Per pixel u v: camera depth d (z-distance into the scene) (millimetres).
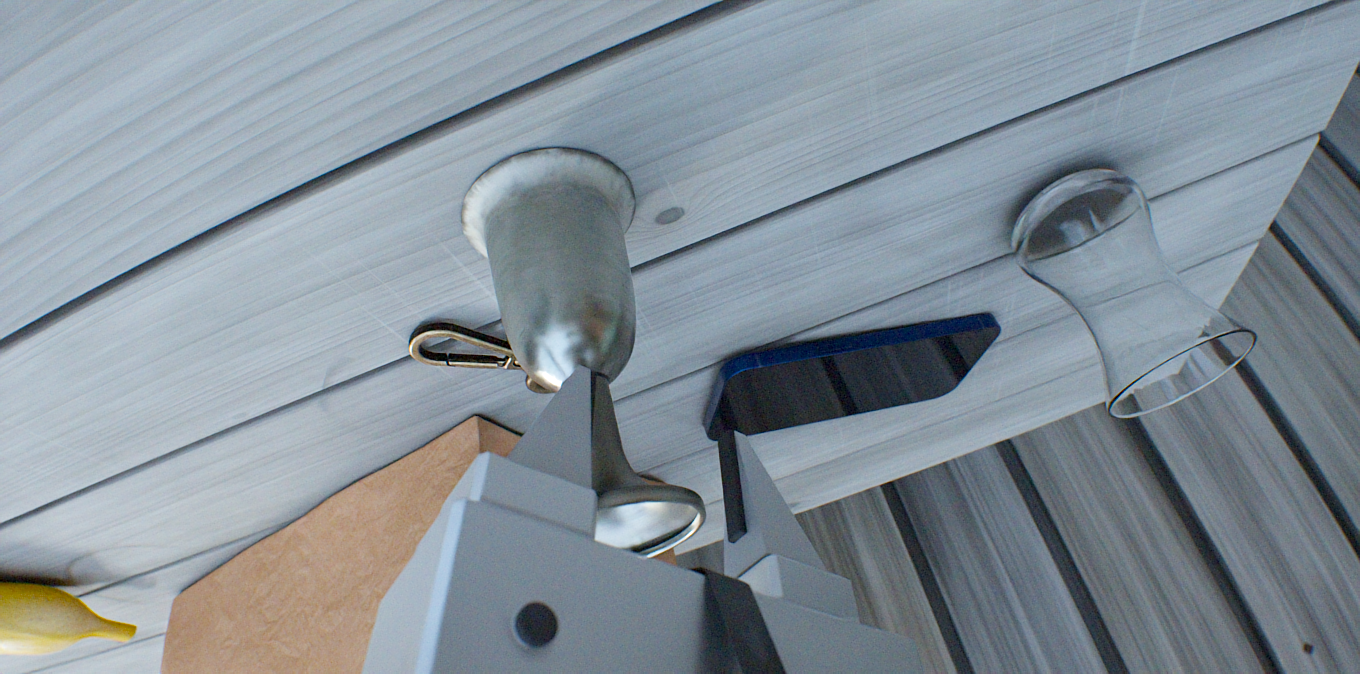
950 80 222
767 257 273
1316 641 475
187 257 203
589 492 131
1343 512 517
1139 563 543
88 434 255
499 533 104
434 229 219
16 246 181
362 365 264
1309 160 662
